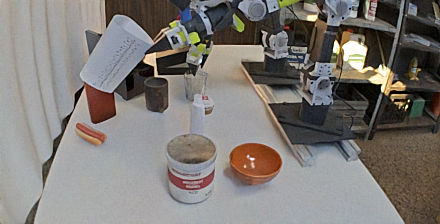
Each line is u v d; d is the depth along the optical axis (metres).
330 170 0.788
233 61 1.441
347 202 0.683
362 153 2.071
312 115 0.875
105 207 0.630
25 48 0.602
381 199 0.688
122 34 0.604
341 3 0.691
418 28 2.234
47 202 0.614
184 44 0.651
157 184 0.710
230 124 0.961
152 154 0.807
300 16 1.608
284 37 1.134
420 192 1.687
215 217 0.635
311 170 0.786
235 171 0.690
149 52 0.652
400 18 1.675
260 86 1.125
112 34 0.600
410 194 1.679
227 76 1.282
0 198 0.428
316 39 0.790
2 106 0.483
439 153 2.083
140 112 0.990
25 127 0.590
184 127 0.930
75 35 1.031
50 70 0.778
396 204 1.609
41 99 0.711
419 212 1.526
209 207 0.659
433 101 2.462
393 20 2.170
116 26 0.592
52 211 0.593
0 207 0.412
